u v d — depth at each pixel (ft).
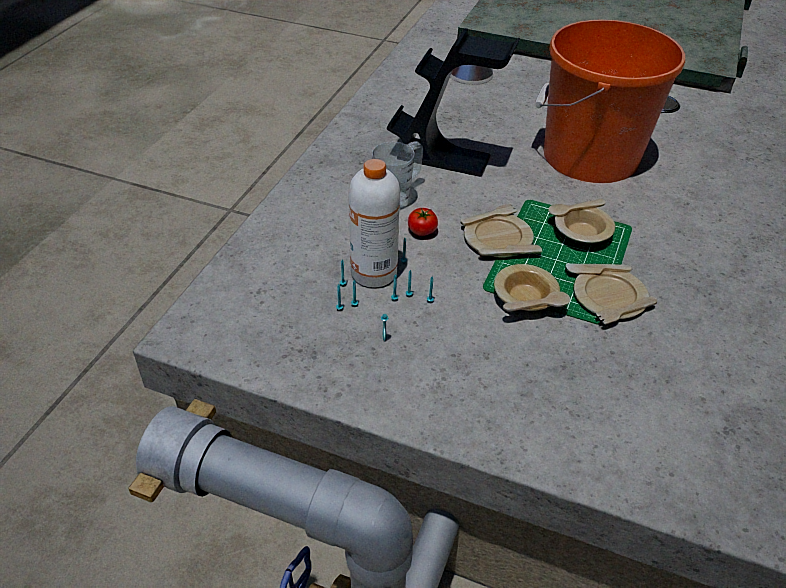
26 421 5.276
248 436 4.379
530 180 5.235
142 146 7.826
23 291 6.225
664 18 6.858
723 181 5.266
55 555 4.562
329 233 4.775
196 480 2.456
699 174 5.323
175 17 10.100
